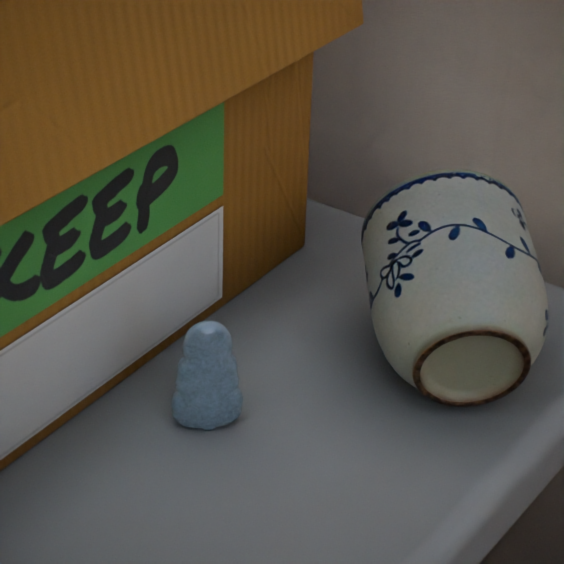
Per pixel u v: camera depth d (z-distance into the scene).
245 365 0.648
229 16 0.574
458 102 0.765
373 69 0.789
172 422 0.608
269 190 0.693
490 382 0.609
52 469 0.578
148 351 0.644
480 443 0.602
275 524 0.552
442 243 0.598
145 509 0.558
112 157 0.527
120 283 0.605
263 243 0.706
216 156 0.640
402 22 0.765
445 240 0.598
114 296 0.604
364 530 0.551
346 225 0.768
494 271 0.588
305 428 0.607
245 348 0.660
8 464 0.578
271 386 0.634
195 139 0.620
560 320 0.690
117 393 0.625
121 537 0.543
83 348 0.597
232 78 0.583
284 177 0.702
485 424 0.613
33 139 0.489
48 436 0.597
